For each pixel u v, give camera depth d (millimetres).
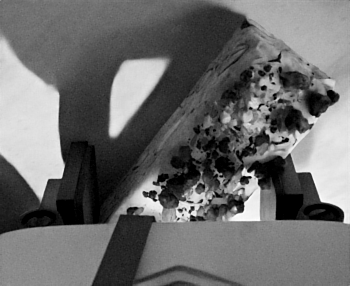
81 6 229
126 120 244
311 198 216
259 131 211
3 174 255
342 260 155
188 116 217
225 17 227
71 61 236
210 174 217
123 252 157
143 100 240
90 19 230
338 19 225
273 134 212
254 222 169
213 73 222
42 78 239
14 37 234
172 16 228
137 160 247
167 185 219
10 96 243
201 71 235
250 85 205
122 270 150
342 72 232
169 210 222
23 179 255
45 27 232
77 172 220
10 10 231
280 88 206
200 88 225
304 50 230
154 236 165
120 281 146
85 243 164
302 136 213
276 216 208
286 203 204
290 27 227
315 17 226
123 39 232
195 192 221
